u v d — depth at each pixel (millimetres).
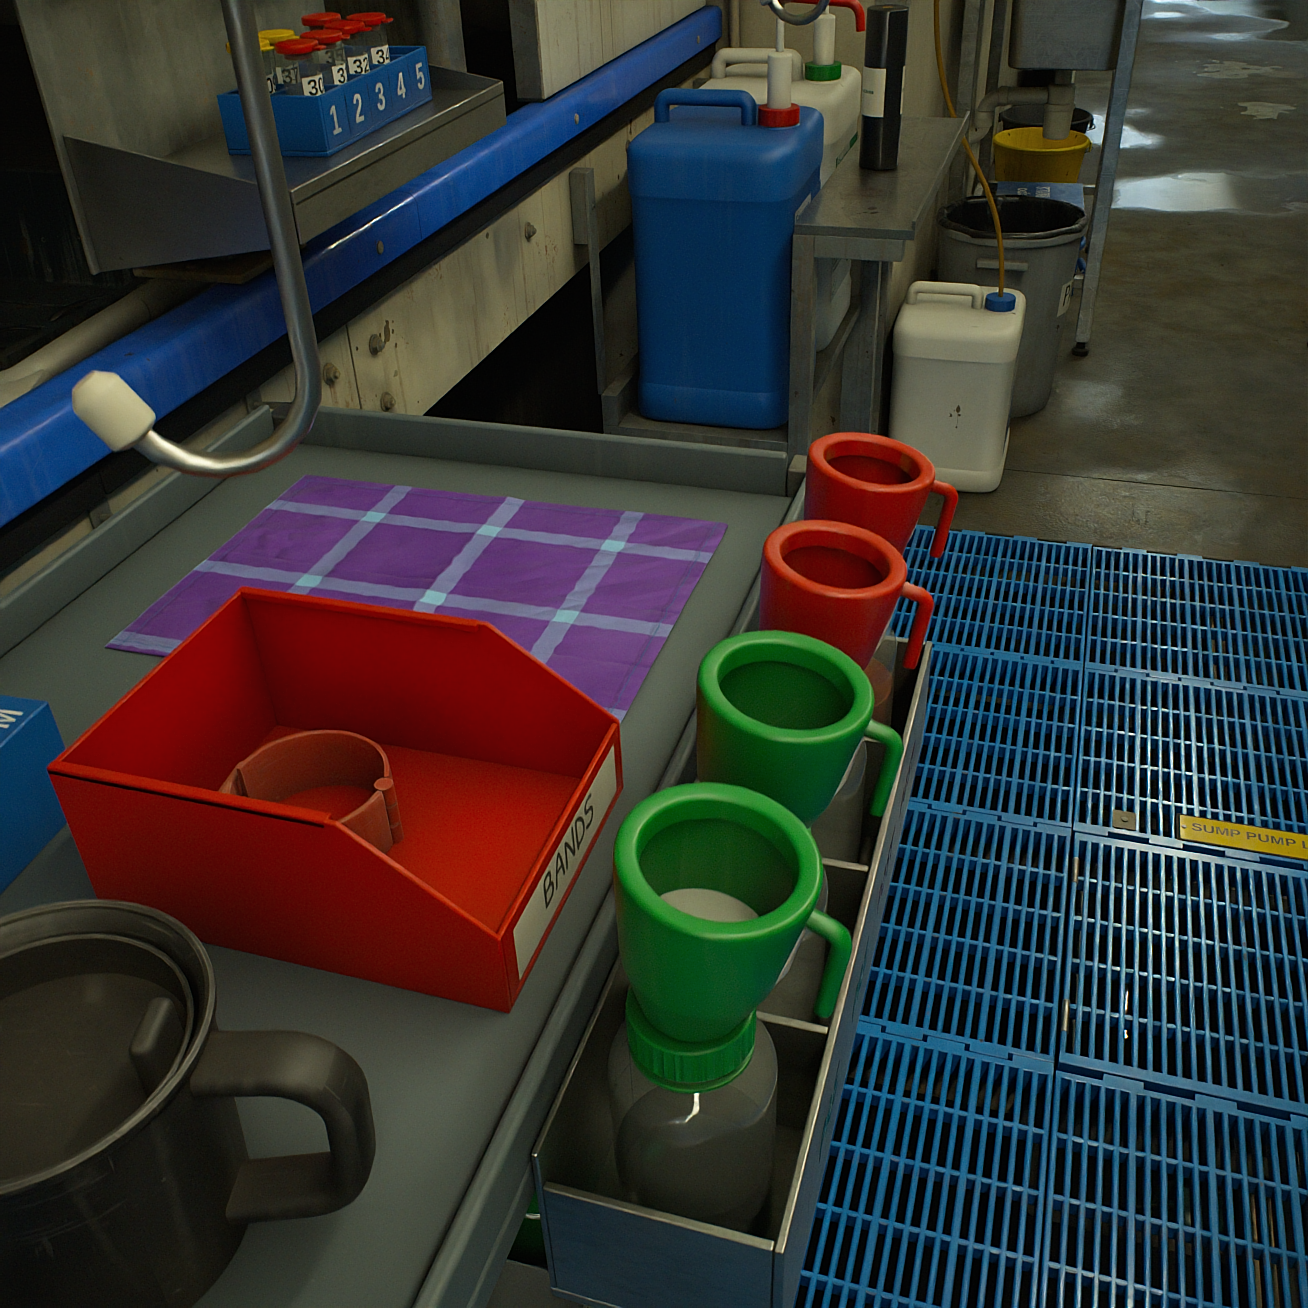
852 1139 1779
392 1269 447
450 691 649
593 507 903
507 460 962
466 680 641
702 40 2248
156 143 1033
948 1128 1788
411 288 1431
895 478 692
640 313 1943
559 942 569
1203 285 3657
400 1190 472
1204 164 4704
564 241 1838
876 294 2419
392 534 880
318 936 547
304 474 963
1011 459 2803
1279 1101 1458
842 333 2307
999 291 2572
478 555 851
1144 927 1714
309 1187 437
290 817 508
